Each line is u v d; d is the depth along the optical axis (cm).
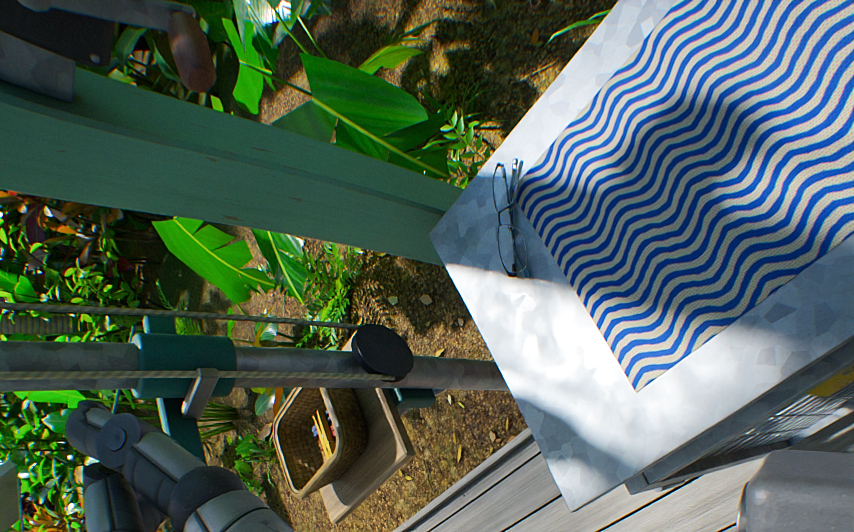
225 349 48.2
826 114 32.3
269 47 198.2
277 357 52.8
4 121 35.7
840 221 32.6
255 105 203.9
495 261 57.1
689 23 38.2
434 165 179.9
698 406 42.4
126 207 46.9
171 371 42.9
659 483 53.9
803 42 32.8
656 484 53.6
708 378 41.5
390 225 64.8
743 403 39.5
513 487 170.3
